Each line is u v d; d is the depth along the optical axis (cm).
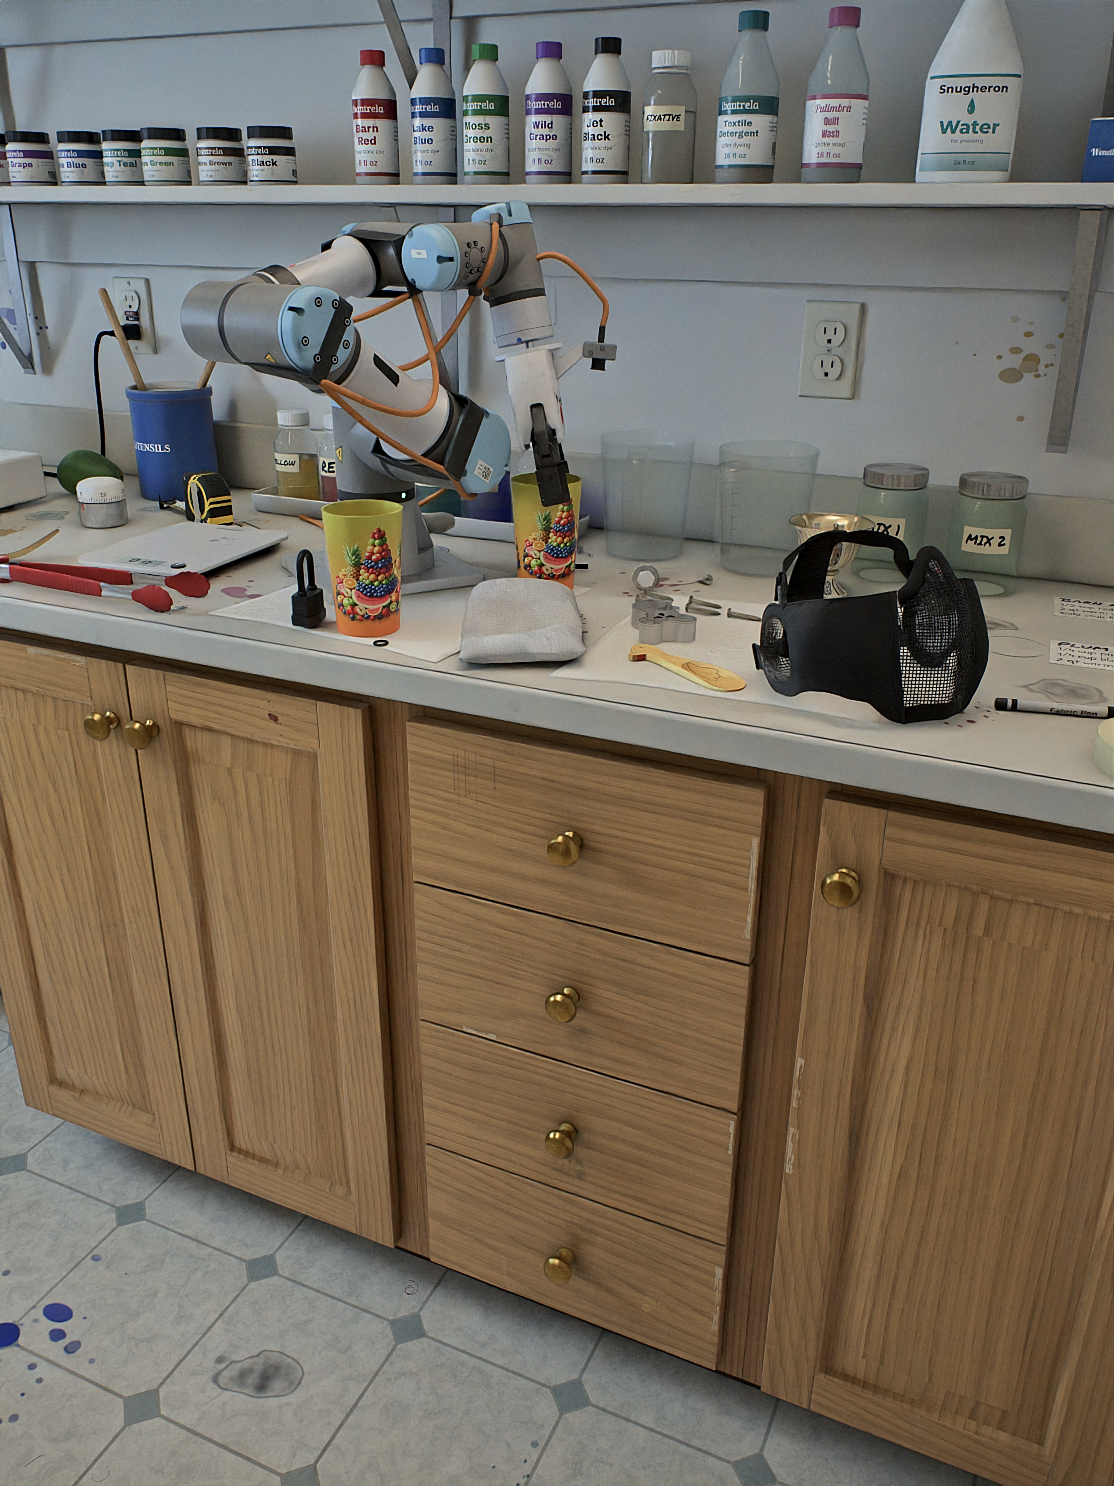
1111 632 126.4
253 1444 138.9
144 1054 159.0
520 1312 156.0
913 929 105.2
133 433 178.9
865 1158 116.3
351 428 133.1
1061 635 125.3
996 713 105.1
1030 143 131.2
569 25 146.7
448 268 118.4
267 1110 151.3
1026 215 132.0
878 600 99.6
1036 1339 115.2
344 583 120.0
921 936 104.9
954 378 142.8
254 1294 158.3
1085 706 104.1
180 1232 167.8
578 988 122.9
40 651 138.5
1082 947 99.3
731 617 129.7
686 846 111.4
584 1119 129.1
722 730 102.8
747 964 113.8
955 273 137.0
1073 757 96.5
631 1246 132.9
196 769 135.6
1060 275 132.7
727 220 145.2
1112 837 96.7
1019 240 133.1
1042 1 126.2
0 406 205.2
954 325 140.8
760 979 115.7
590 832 115.4
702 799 108.9
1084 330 133.4
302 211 168.5
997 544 135.4
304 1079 146.2
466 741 117.7
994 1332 116.7
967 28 118.6
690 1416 142.7
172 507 176.9
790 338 149.0
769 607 106.6
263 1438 139.6
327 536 119.2
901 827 101.8
